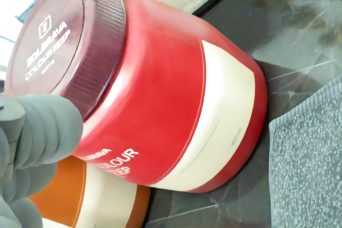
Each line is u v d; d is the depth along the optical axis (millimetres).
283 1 592
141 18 519
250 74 562
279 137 514
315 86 542
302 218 478
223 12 638
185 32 534
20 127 131
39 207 577
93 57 499
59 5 537
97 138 519
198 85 527
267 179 547
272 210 499
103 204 598
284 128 513
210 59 536
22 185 155
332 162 476
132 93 508
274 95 568
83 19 509
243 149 557
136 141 524
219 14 641
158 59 514
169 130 525
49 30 536
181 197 604
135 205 617
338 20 546
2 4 651
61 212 584
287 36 577
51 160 141
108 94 509
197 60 530
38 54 536
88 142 522
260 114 561
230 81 543
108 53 503
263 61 587
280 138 513
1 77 705
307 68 553
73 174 586
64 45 515
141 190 622
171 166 541
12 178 153
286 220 486
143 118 516
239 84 549
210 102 531
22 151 133
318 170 482
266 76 580
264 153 557
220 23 637
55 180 579
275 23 591
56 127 138
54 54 521
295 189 489
